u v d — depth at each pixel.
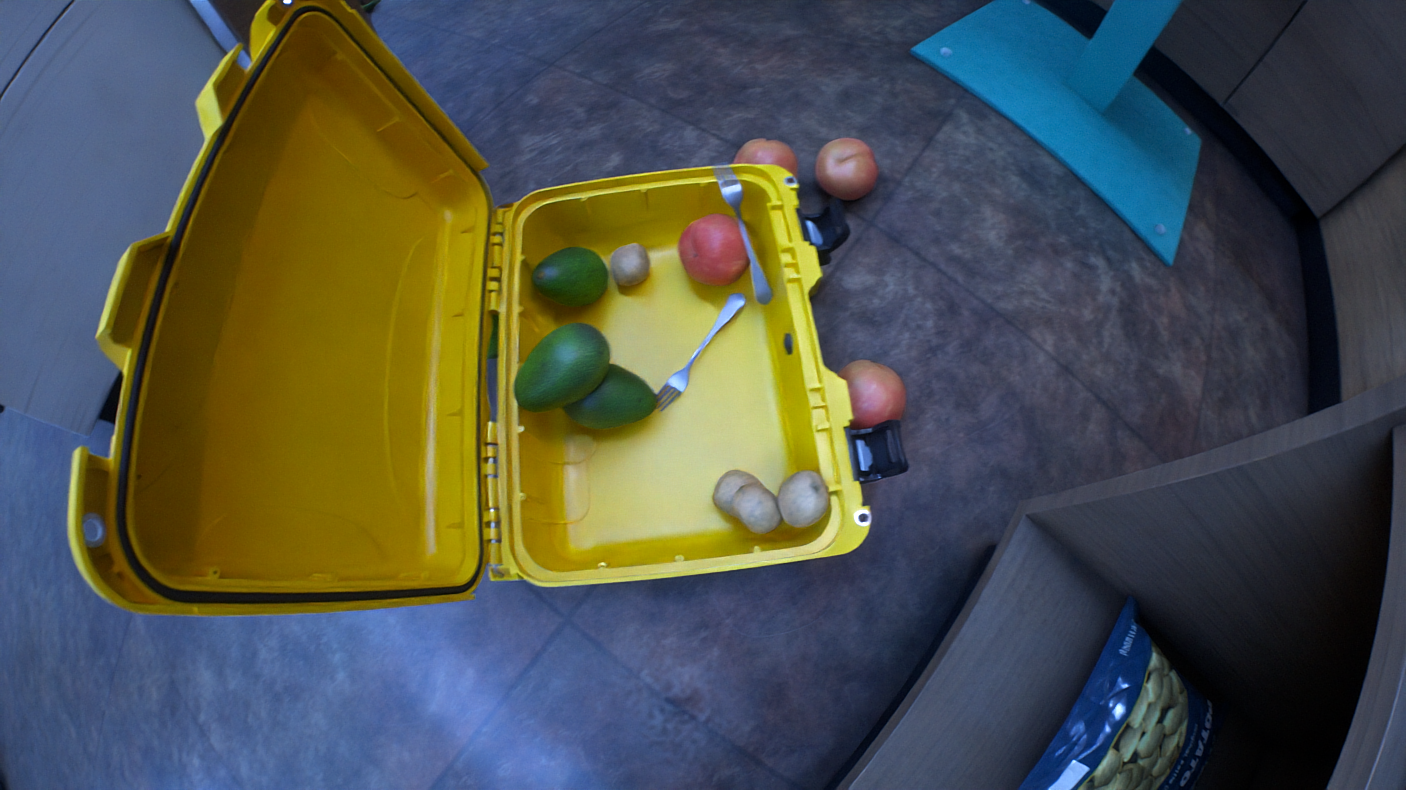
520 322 0.488
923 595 0.494
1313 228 0.575
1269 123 0.528
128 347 0.133
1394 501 0.058
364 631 0.493
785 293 0.491
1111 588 0.372
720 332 0.574
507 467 0.433
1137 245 0.615
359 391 0.350
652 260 0.601
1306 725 0.195
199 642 0.478
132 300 0.135
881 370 0.483
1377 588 0.091
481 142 0.681
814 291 0.506
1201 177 0.673
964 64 0.706
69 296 0.356
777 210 0.509
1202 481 0.200
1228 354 0.560
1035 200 0.633
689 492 0.526
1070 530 0.357
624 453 0.539
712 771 0.450
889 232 0.614
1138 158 0.657
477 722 0.466
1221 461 0.184
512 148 0.673
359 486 0.336
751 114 0.677
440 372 0.439
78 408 0.436
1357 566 0.106
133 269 0.134
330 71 0.287
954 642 0.370
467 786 0.444
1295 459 0.131
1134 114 0.697
